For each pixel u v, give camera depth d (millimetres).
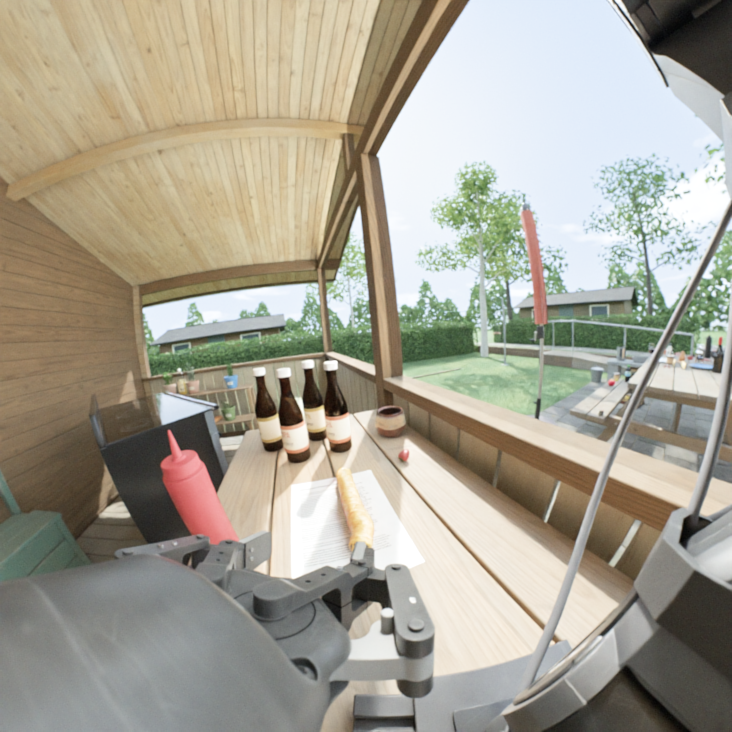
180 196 1008
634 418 1471
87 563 422
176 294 2138
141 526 493
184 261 1670
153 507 561
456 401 484
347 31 366
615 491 135
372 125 549
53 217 536
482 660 82
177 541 74
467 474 371
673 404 1369
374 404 1073
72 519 589
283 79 542
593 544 161
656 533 92
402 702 52
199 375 2050
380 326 795
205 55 315
